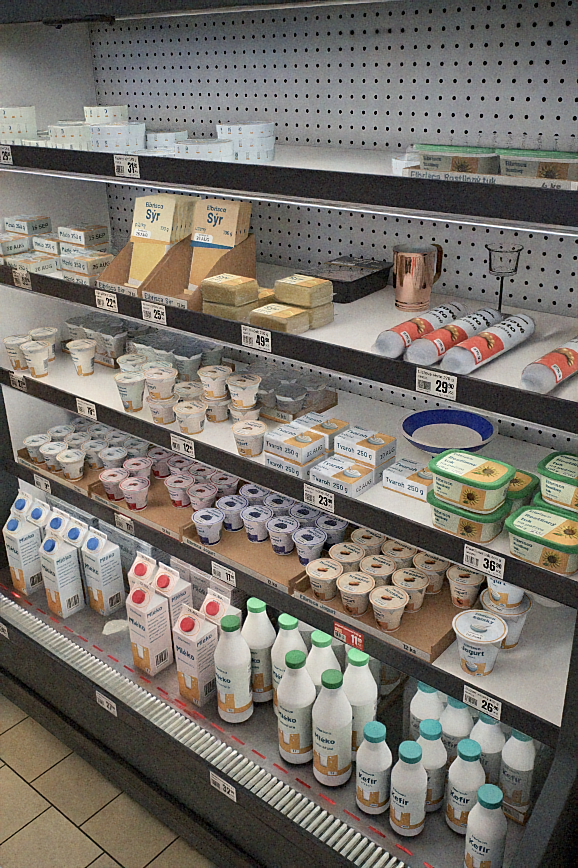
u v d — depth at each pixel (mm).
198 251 1767
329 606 1659
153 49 2057
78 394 2045
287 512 1946
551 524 1323
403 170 1257
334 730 1599
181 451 1761
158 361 1997
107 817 2051
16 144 1867
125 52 2124
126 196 2307
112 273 1834
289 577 1790
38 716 2188
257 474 1624
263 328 1482
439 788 1579
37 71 2108
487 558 1323
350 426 1827
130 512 2029
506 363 1362
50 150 1714
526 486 1439
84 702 1971
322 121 1802
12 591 2309
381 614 1591
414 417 1703
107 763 1962
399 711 1852
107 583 2160
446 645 1565
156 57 2060
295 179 1324
